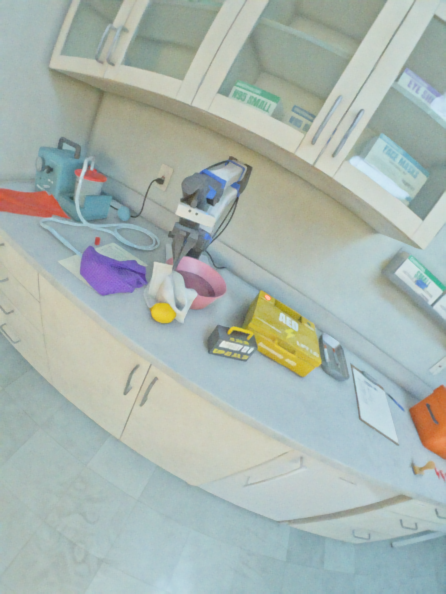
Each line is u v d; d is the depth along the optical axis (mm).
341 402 625
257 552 741
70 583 373
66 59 470
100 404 740
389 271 734
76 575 408
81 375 684
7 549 349
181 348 508
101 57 450
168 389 525
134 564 536
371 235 749
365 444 515
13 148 610
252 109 436
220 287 702
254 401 483
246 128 461
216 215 748
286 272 927
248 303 842
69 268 513
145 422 667
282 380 586
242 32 350
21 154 659
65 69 489
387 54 283
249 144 656
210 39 375
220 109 456
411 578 666
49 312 581
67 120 747
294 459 539
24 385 874
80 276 514
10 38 316
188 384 455
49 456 714
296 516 777
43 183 675
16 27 302
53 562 406
